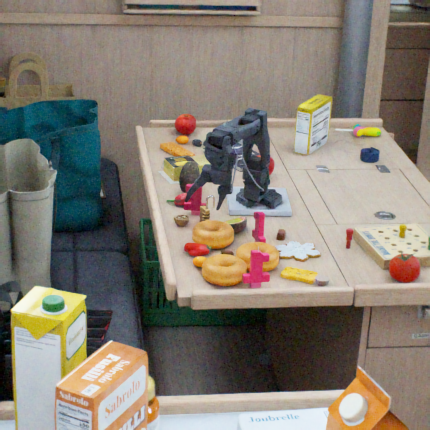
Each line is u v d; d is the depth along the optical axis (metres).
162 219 2.571
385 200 2.738
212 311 3.559
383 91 4.903
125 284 2.841
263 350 3.449
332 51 3.675
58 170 3.037
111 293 2.774
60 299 1.299
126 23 3.536
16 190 2.906
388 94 4.912
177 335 3.512
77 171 3.042
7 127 3.152
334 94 3.737
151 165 2.896
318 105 2.998
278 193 2.664
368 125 3.268
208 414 1.503
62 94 3.585
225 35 3.604
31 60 3.552
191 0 3.475
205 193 2.731
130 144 3.713
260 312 3.580
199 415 1.502
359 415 1.149
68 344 1.303
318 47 3.663
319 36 3.648
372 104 3.756
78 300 1.325
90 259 2.952
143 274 3.493
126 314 2.686
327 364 2.653
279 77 3.687
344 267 2.372
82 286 2.801
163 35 3.577
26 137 3.162
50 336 1.292
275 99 3.716
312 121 2.985
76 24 3.525
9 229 2.531
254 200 2.588
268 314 3.403
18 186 2.904
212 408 1.502
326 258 2.410
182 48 3.603
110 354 1.275
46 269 2.599
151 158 2.944
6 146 2.835
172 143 3.017
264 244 2.369
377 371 2.398
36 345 1.302
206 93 3.676
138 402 1.289
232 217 2.599
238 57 3.640
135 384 1.271
